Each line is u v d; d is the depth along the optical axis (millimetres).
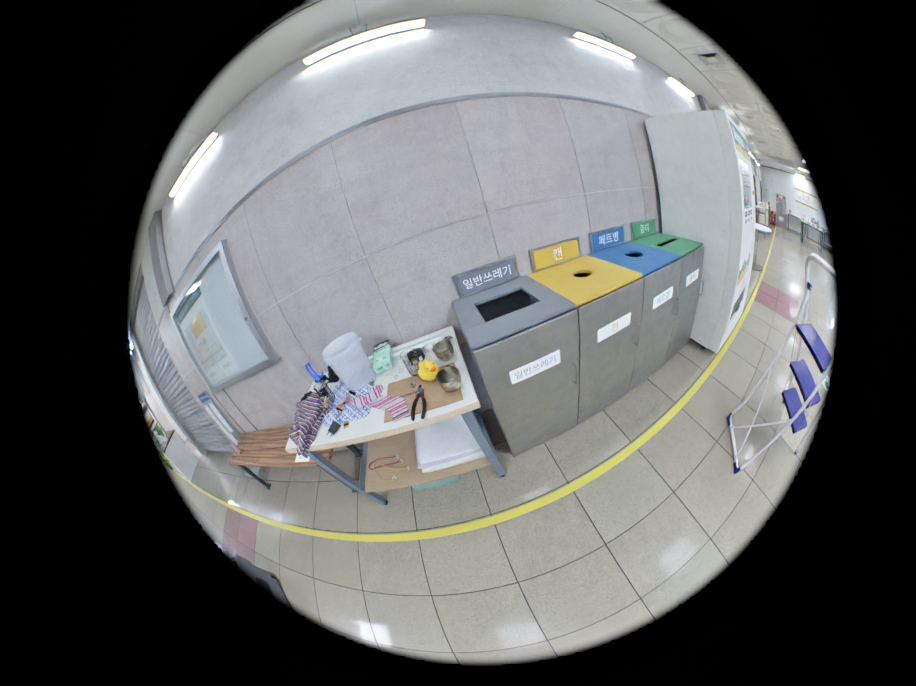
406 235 954
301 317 932
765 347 762
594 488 799
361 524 780
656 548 333
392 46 487
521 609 281
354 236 884
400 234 945
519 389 866
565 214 1114
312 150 646
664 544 326
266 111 407
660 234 1282
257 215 654
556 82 773
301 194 717
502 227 1059
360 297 998
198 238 479
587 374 963
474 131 833
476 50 609
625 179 1115
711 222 836
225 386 793
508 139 884
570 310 842
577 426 1184
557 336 811
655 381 1216
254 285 772
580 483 855
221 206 515
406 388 794
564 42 614
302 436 566
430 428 1081
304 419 642
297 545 472
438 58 599
